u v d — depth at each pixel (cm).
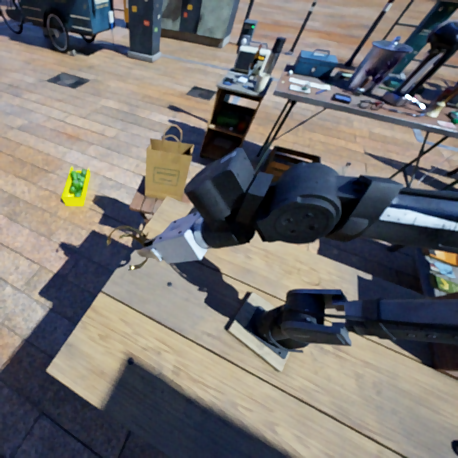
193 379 41.6
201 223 29.2
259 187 20.4
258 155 214.8
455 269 128.7
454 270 128.3
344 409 39.8
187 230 29.7
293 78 138.1
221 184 20.9
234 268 55.8
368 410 39.8
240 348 45.0
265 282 53.8
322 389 41.4
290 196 18.3
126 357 43.3
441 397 41.4
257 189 20.2
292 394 40.9
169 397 39.9
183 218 36.0
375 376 43.0
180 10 400.7
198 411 38.9
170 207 67.3
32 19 357.2
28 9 347.9
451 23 98.2
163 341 45.3
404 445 37.2
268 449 36.3
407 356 45.6
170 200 69.0
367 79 119.7
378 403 40.5
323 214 17.4
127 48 397.4
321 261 58.0
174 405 39.2
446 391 42.0
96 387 40.3
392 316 25.6
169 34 439.4
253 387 41.2
